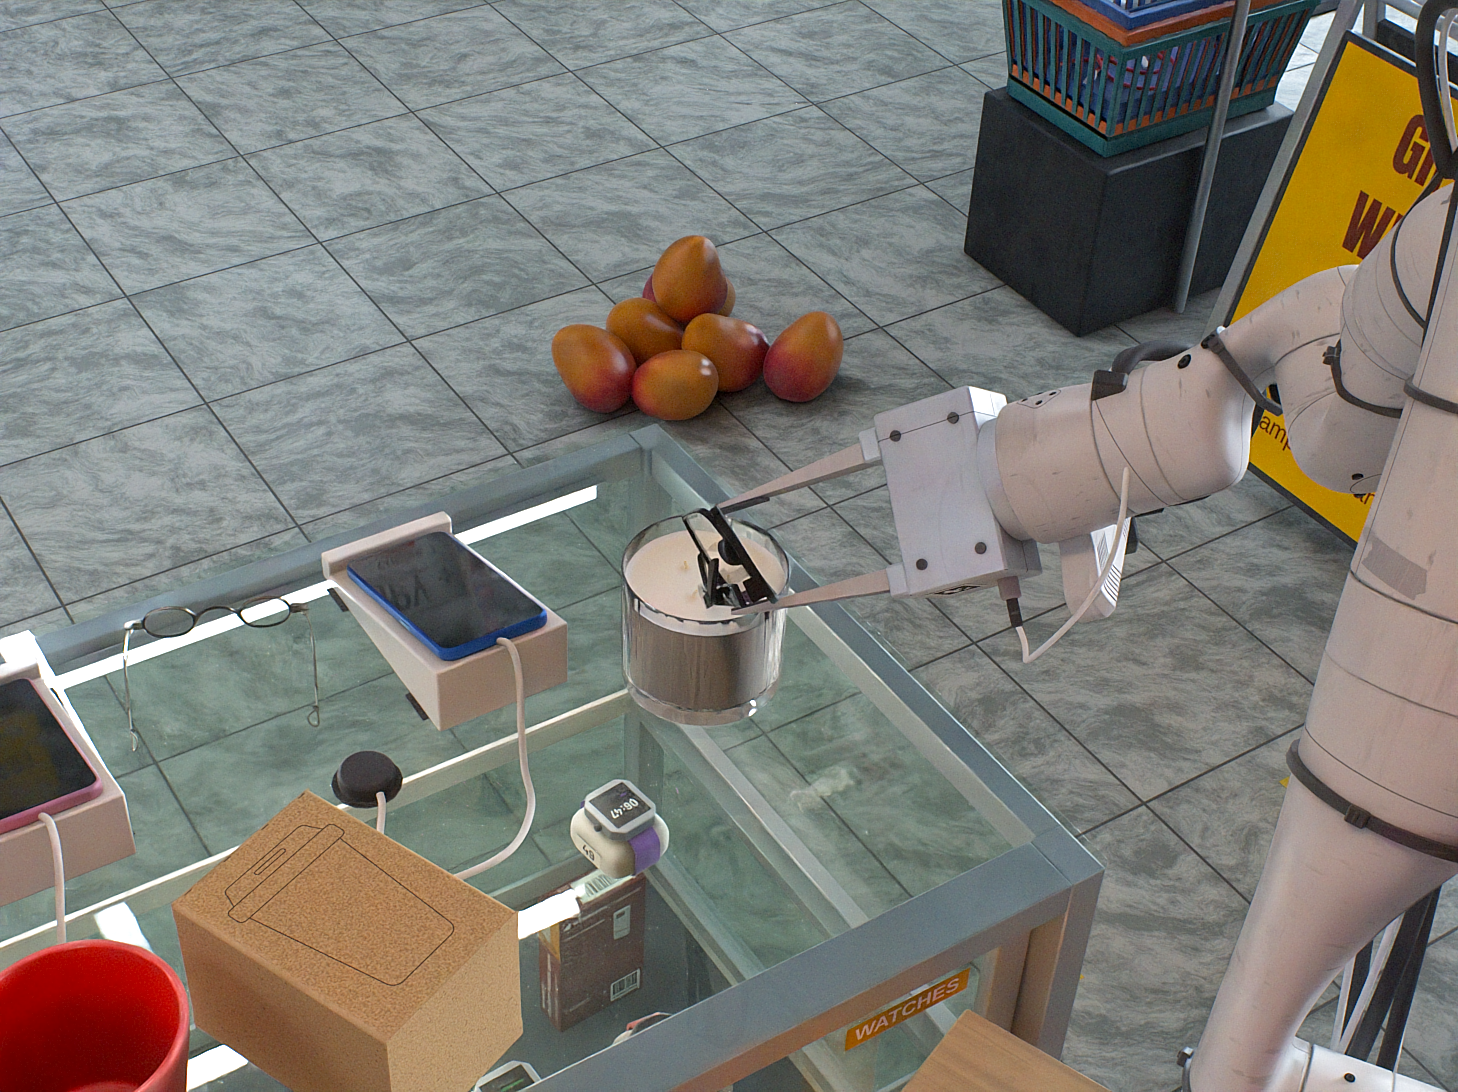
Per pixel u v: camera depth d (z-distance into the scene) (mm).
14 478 2954
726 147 3757
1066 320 3321
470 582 1305
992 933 1169
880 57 4052
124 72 3906
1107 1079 2221
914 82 3976
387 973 993
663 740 1600
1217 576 2871
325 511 2919
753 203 3608
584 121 3816
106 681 2641
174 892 1474
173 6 4126
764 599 1145
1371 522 719
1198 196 3245
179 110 3799
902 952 1148
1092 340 3312
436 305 3330
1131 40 2997
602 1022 1646
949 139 3807
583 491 1474
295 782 2517
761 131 3808
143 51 3974
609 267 3434
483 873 2415
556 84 3923
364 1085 1001
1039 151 3242
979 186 3404
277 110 3811
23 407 3085
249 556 2839
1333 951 730
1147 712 2658
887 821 2498
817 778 2550
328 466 2998
